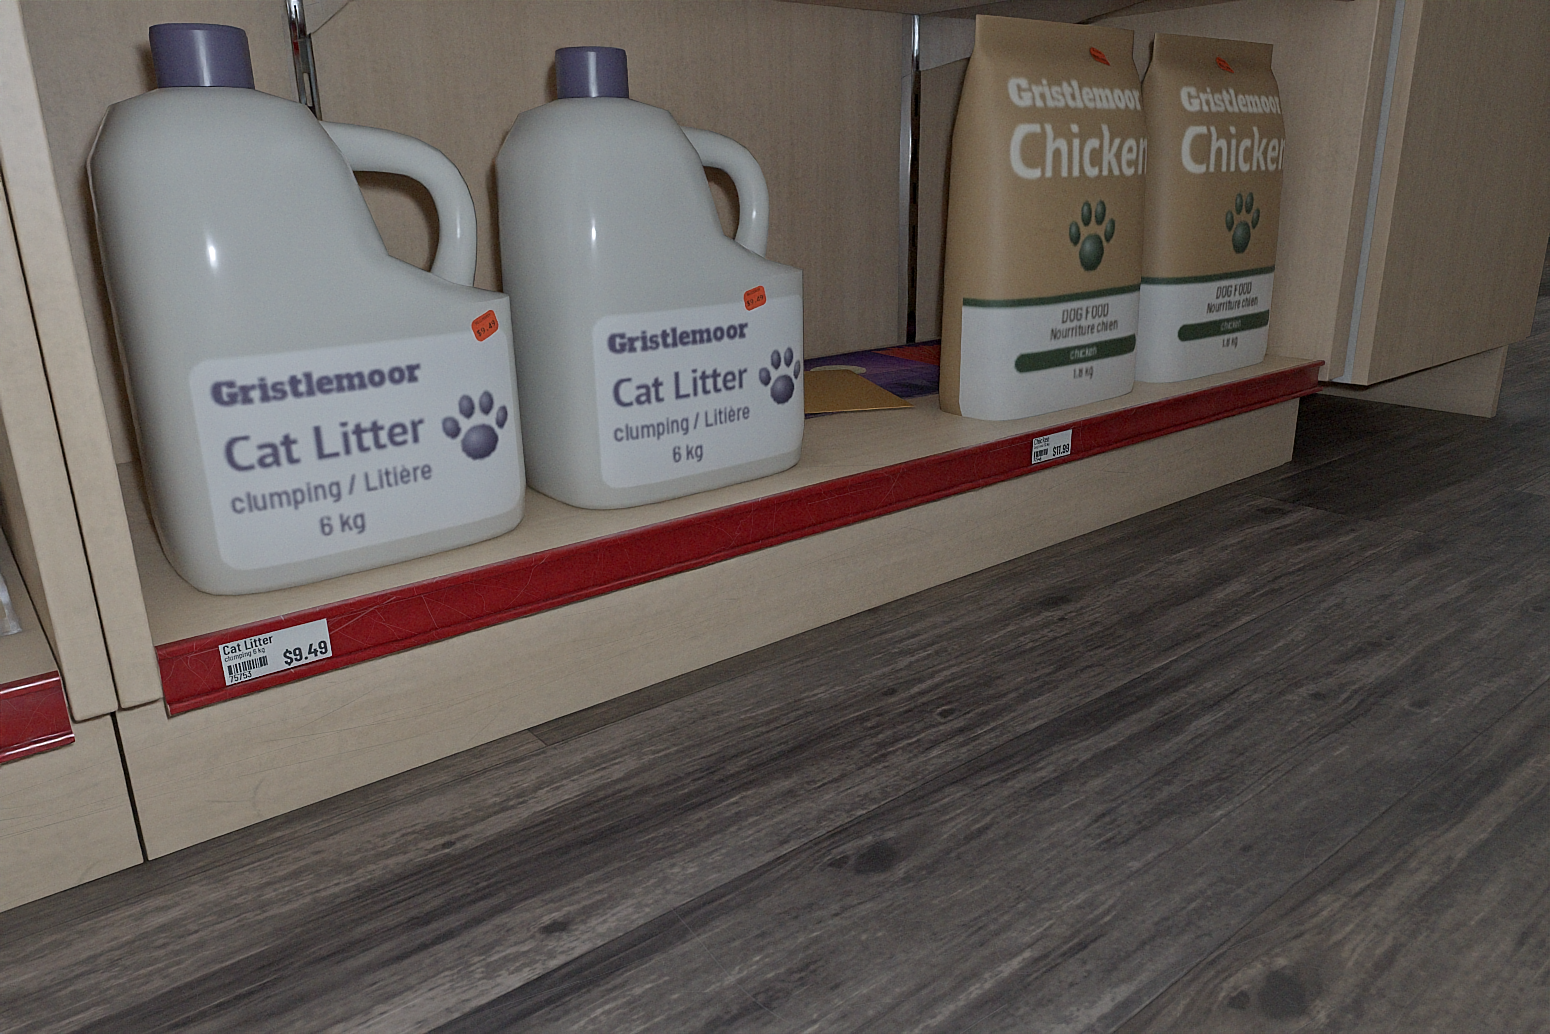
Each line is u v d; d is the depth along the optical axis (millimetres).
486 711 688
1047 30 928
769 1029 459
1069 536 1045
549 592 656
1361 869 554
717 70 1132
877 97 1275
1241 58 1118
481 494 653
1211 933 511
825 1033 456
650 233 684
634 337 693
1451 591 905
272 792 613
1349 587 917
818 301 1288
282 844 592
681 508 727
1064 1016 463
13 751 492
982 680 765
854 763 662
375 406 598
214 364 547
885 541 884
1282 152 1139
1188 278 1079
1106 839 583
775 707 732
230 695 546
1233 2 1208
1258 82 1110
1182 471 1148
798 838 589
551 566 653
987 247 915
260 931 524
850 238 1297
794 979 487
